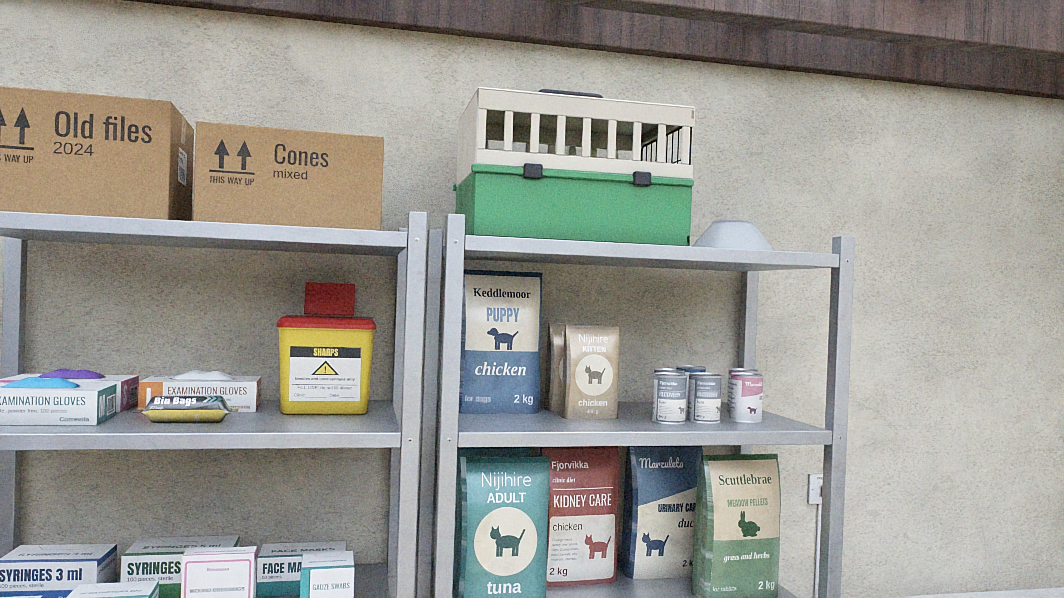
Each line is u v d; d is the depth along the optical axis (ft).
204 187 4.927
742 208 7.075
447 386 4.988
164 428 4.794
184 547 5.623
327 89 6.282
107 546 5.634
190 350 6.100
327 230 4.817
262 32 6.168
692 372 6.368
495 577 5.407
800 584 7.275
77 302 5.922
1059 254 7.821
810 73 7.194
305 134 5.075
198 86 6.075
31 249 5.848
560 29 6.531
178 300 6.074
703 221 6.997
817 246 7.244
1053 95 7.631
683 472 6.298
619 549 6.887
